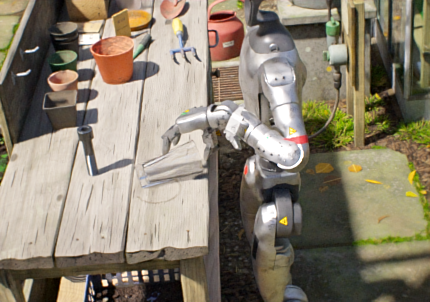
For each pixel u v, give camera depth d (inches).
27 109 102.73
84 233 83.17
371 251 126.80
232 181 144.32
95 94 105.38
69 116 98.22
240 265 126.85
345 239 129.55
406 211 133.75
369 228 131.17
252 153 150.65
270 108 85.92
